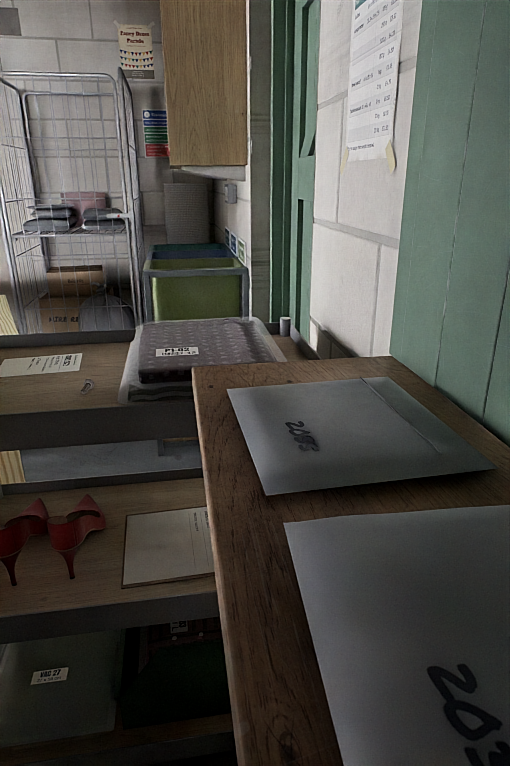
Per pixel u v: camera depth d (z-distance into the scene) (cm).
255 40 183.3
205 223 345.4
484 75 47.7
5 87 326.5
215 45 186.3
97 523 104.7
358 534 30.5
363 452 44.4
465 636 23.5
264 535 36.8
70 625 87.1
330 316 107.1
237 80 191.4
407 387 62.6
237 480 43.6
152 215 367.8
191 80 189.1
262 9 180.2
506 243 46.1
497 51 45.7
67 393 86.2
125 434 76.0
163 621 90.0
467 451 44.8
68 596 92.2
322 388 57.9
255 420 50.5
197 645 100.6
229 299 222.8
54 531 89.7
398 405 53.4
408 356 67.3
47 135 339.7
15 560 93.2
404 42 67.2
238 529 37.5
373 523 31.8
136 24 325.4
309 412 51.8
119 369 96.9
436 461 43.4
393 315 72.1
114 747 102.9
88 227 299.7
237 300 223.8
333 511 39.4
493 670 22.0
